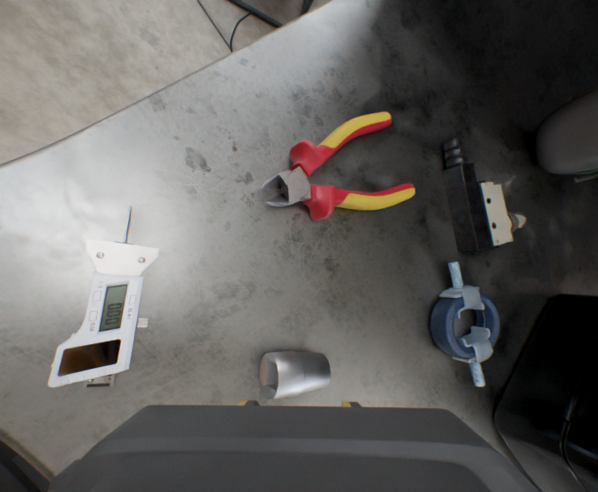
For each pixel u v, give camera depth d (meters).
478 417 0.339
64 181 0.215
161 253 0.234
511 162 0.404
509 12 0.421
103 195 0.223
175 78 1.123
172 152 0.244
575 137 0.368
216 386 0.240
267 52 0.284
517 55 0.424
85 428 0.207
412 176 0.337
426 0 0.370
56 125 0.972
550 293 0.406
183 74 1.135
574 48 0.461
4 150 0.922
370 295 0.302
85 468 0.079
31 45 0.977
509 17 0.421
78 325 0.210
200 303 0.241
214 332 0.243
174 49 1.132
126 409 0.216
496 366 0.358
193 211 0.245
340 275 0.291
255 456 0.076
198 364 0.236
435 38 0.371
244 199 0.262
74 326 0.209
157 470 0.072
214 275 0.247
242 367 0.249
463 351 0.308
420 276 0.328
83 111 1.002
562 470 0.306
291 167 0.269
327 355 0.278
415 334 0.318
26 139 0.942
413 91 0.350
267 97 0.280
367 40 0.331
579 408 0.312
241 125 0.268
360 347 0.292
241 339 0.250
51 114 0.970
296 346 0.268
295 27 0.298
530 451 0.321
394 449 0.076
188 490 0.065
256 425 0.087
